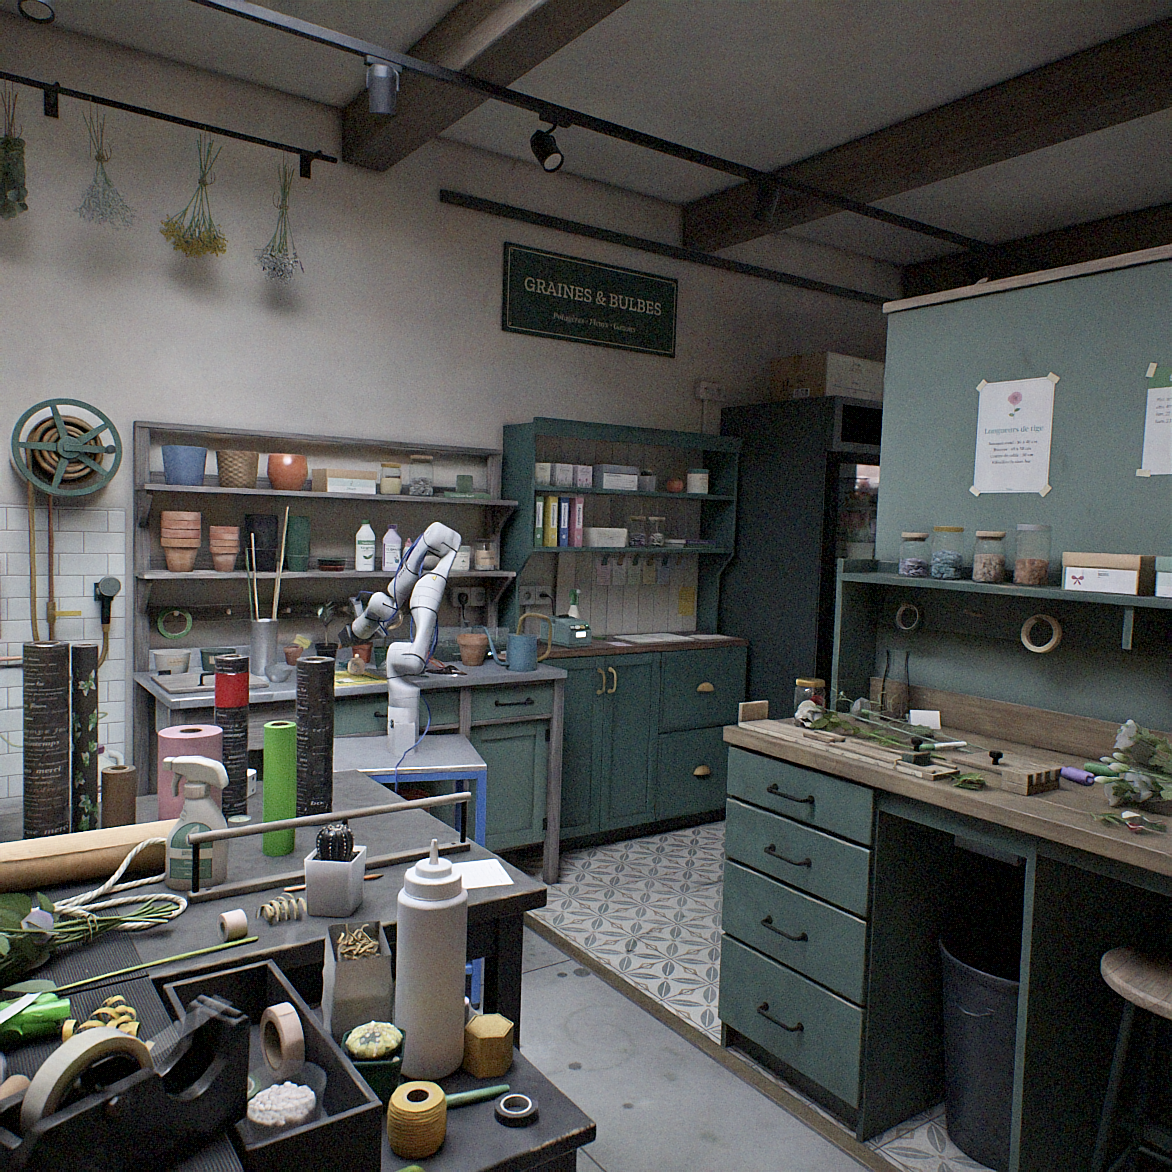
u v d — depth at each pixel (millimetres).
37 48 3170
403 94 3274
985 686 2662
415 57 3193
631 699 4281
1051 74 3207
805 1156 2241
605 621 4609
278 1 2980
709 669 4520
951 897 2430
